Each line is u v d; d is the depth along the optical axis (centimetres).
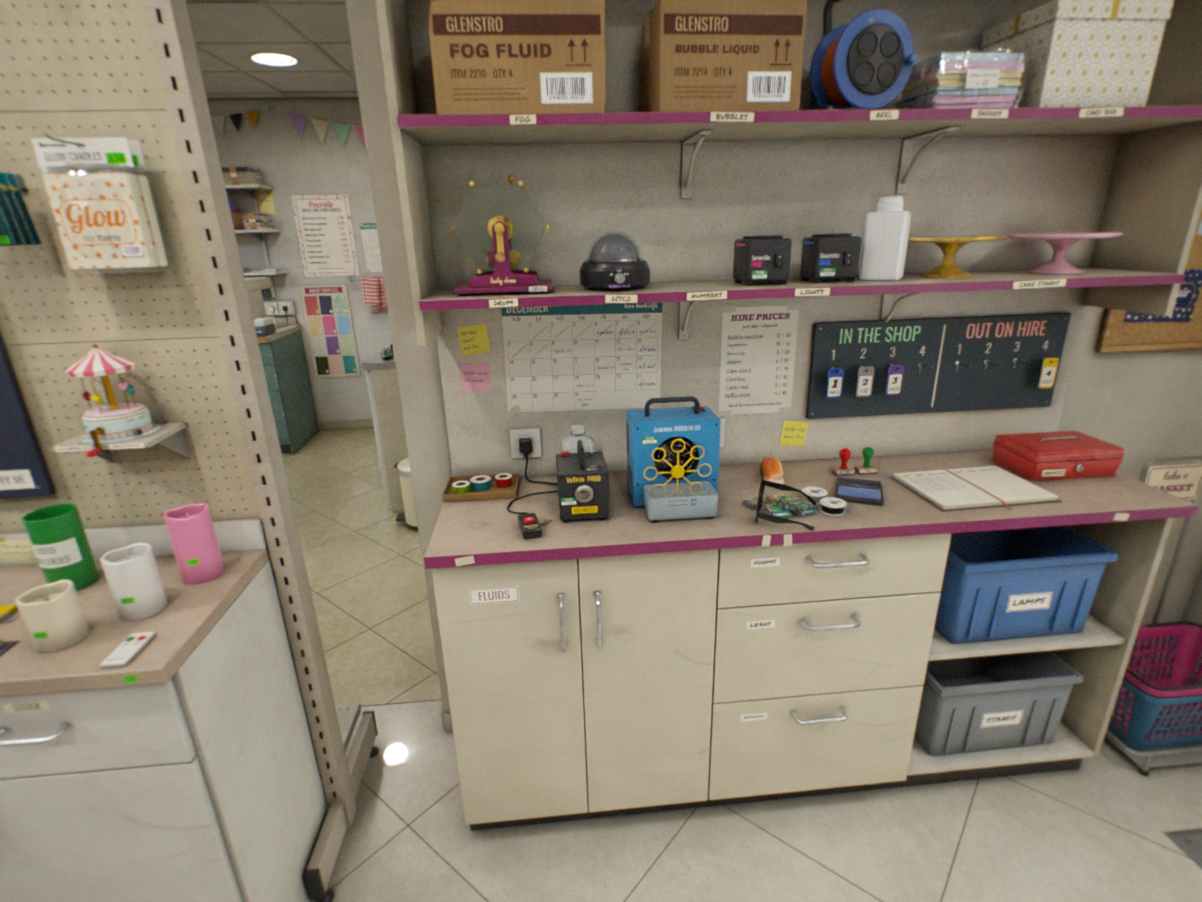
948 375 176.8
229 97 441.2
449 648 144.4
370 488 407.6
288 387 471.6
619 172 152.1
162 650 105.4
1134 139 156.5
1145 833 166.2
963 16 147.7
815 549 144.7
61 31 105.1
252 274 462.8
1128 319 178.4
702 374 171.3
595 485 144.4
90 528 134.5
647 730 158.1
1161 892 151.6
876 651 156.4
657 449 162.2
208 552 125.2
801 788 169.9
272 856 134.4
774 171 155.4
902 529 142.5
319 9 275.4
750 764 165.2
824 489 162.4
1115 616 169.3
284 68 369.2
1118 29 129.7
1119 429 192.4
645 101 137.7
